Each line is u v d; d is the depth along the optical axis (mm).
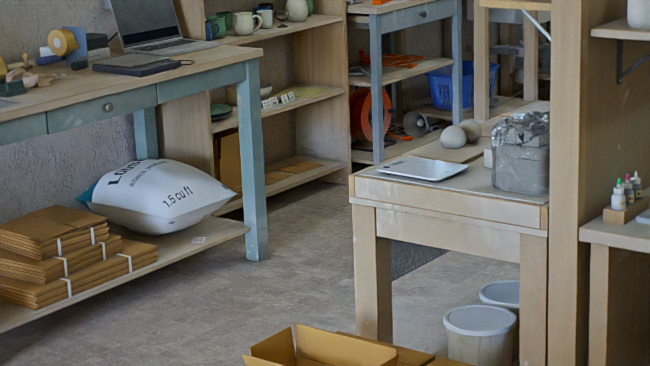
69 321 4808
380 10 6200
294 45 6466
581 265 3282
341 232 5727
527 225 3326
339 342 3455
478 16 6822
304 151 6596
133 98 4690
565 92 3159
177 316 4815
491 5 3256
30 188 5276
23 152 5221
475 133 3881
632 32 3067
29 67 4927
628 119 3392
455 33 6829
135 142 5671
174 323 4748
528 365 3437
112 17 5510
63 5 5283
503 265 5223
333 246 5542
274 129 6501
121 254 4866
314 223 5872
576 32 3102
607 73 3249
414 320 4685
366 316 3746
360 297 3742
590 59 3160
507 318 3739
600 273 3251
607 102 3273
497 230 3401
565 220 3247
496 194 3399
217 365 4361
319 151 6534
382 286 3720
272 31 5863
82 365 4405
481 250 3448
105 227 4815
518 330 3877
